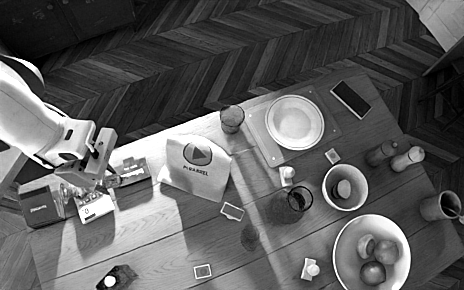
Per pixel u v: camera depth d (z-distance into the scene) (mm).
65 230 833
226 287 809
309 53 2030
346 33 2125
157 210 873
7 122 385
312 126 982
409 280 835
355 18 2192
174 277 810
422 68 2069
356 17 2195
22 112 397
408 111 1923
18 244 1480
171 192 894
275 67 1968
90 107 1793
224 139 963
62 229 833
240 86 1900
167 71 1910
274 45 2034
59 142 452
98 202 848
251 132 971
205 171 902
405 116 1907
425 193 938
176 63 1935
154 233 850
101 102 1808
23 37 1556
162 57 1946
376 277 749
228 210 812
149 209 873
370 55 2067
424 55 2118
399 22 2221
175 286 802
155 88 1862
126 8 1732
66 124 471
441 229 897
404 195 932
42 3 1426
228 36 2037
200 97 1857
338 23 2155
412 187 943
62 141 452
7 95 376
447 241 883
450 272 1557
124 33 2004
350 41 2099
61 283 779
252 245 854
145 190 891
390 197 927
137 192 888
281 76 1947
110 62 1914
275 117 983
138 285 795
